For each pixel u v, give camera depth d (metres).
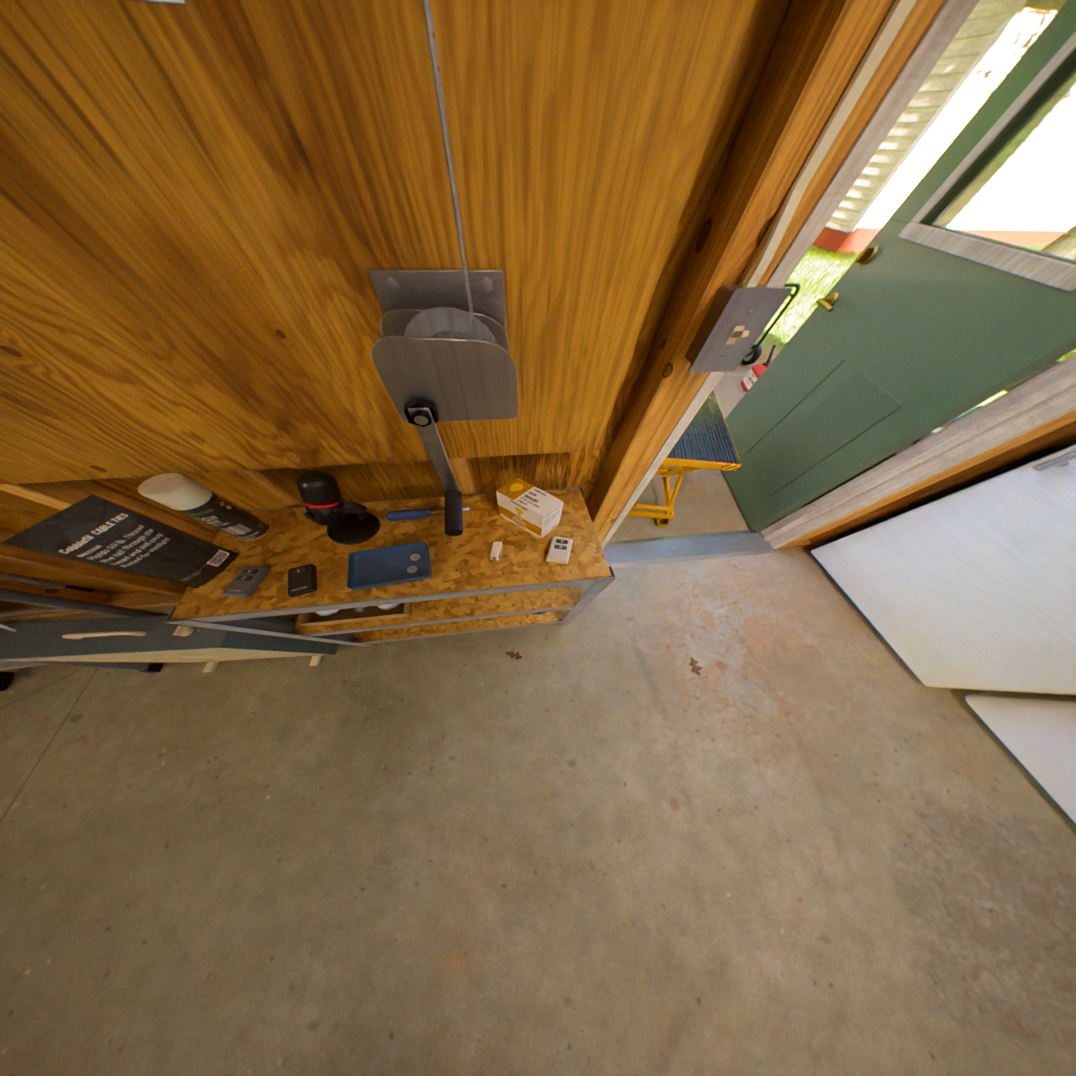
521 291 0.355
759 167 0.298
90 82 0.209
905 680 1.213
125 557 0.461
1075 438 0.857
